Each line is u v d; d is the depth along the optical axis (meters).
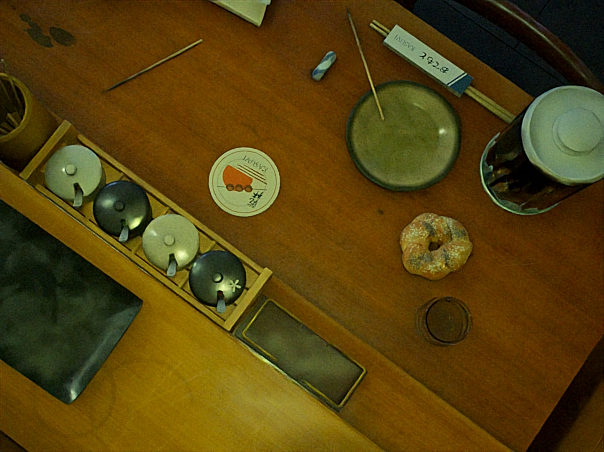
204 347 0.715
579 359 1.048
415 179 1.067
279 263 1.057
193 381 0.710
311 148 1.085
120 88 1.091
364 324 1.047
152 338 0.715
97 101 1.087
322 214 1.070
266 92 1.097
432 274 1.037
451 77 1.097
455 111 1.100
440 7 1.918
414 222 1.051
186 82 1.095
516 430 1.030
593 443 0.964
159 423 0.703
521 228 1.075
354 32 1.106
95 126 1.081
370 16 1.120
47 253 0.713
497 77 1.110
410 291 1.056
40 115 0.944
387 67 1.108
